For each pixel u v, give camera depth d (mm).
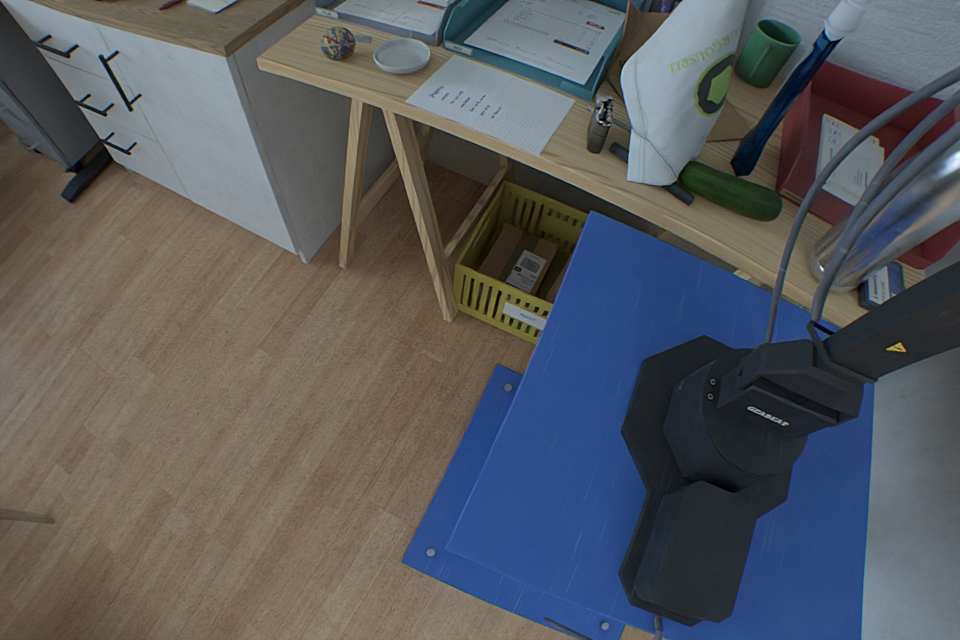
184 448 1165
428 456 1170
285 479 1140
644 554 409
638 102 554
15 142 1698
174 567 1035
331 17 781
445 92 685
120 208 1511
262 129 947
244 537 1076
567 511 439
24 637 940
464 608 1016
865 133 260
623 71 561
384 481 1143
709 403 399
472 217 1198
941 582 508
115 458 1145
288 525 1093
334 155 1250
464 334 1310
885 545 594
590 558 419
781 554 411
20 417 1182
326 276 1385
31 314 1331
